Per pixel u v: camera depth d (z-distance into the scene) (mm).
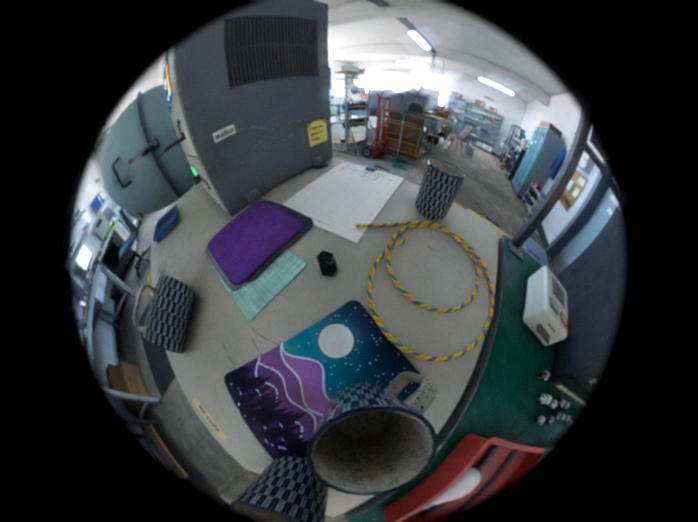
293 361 178
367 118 2222
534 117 1305
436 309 212
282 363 175
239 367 165
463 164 2584
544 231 1377
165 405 358
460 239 292
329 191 379
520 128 2241
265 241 278
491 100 2563
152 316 114
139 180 292
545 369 115
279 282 242
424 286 241
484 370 157
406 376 128
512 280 240
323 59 208
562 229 924
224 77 109
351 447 91
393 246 277
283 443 108
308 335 199
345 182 405
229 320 204
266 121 259
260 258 257
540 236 1462
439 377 163
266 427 120
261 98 207
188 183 678
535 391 98
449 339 192
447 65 2239
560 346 115
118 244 774
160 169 372
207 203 396
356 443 101
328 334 200
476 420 111
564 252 927
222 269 246
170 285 154
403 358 181
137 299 96
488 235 312
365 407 70
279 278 246
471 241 298
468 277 248
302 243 289
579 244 614
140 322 704
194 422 393
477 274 245
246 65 117
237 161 270
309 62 197
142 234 1537
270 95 215
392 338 191
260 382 157
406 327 206
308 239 295
